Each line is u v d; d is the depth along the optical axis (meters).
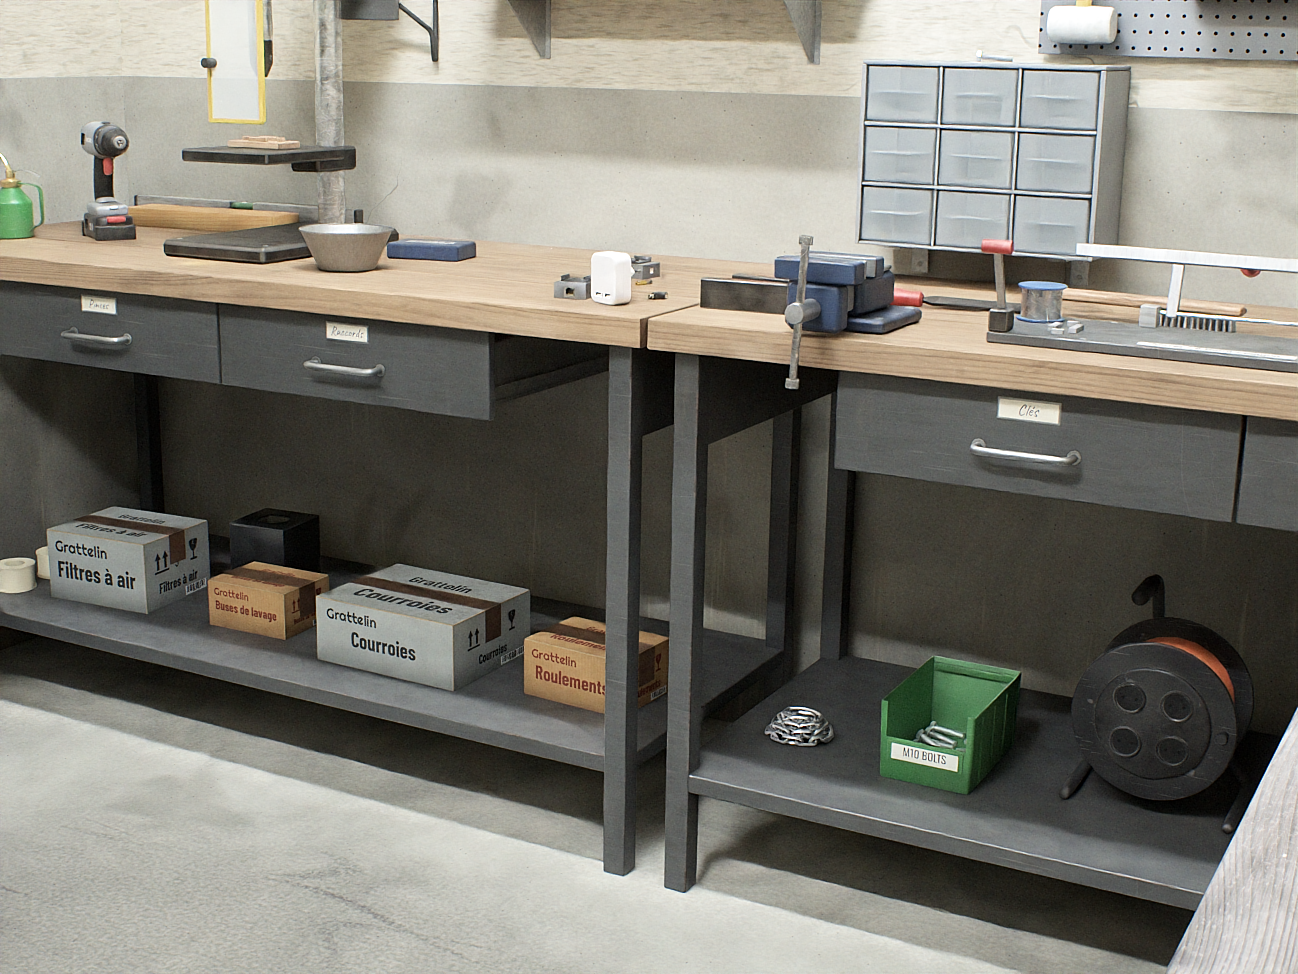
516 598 3.132
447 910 2.656
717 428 2.617
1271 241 2.746
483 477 3.579
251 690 3.537
